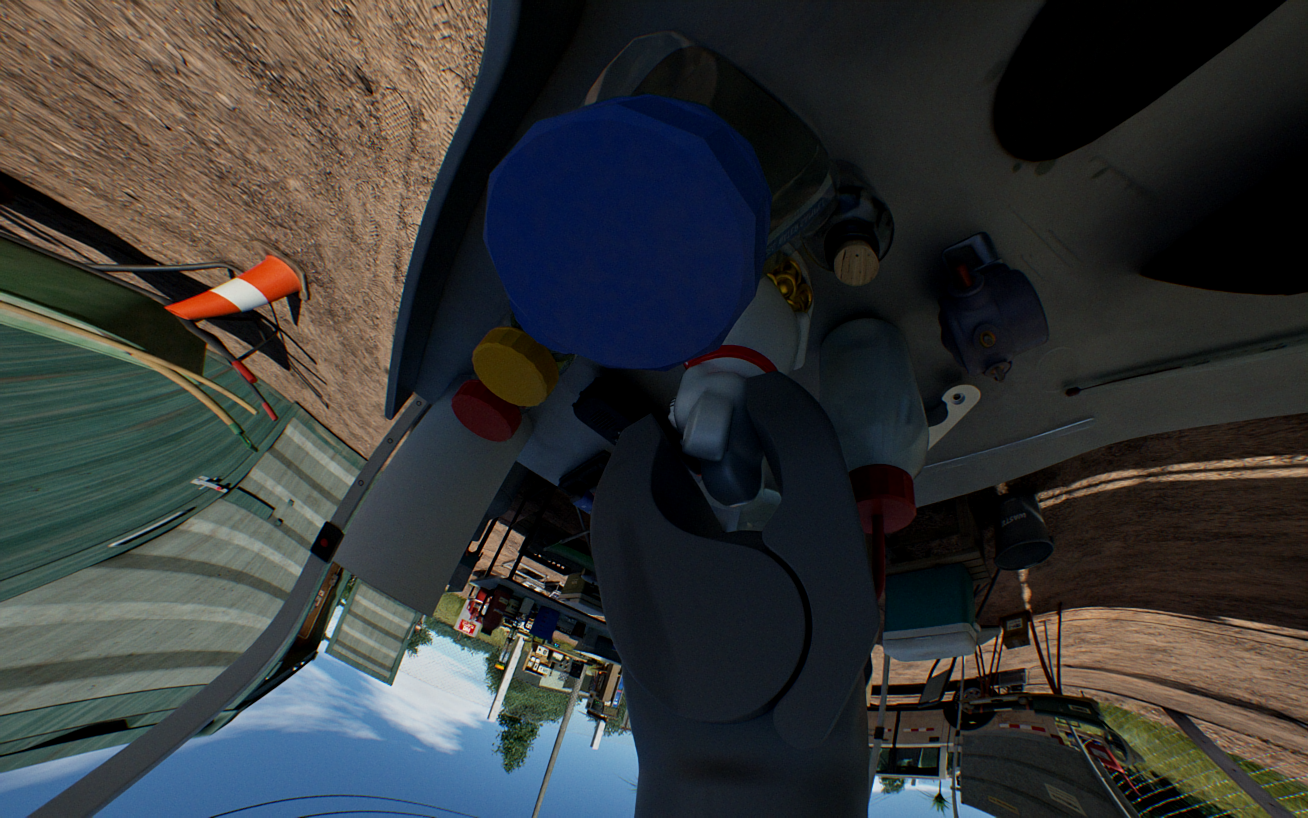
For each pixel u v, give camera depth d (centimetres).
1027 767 195.8
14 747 163.8
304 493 250.8
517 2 9.5
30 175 125.6
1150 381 17.5
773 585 8.3
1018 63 10.2
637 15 11.7
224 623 190.1
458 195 18.2
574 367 33.2
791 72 12.5
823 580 7.9
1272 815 371.5
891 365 19.3
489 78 11.4
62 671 164.6
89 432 190.6
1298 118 11.0
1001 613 241.9
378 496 28.5
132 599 173.6
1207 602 160.6
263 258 123.2
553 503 258.0
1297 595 138.1
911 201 16.1
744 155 5.6
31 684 161.4
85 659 167.5
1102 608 201.1
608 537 11.1
